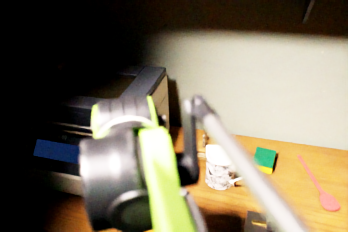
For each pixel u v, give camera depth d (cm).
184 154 33.7
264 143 97.3
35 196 82.0
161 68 90.2
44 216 76.4
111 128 36.1
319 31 79.5
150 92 80.4
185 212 24.9
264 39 84.4
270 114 96.1
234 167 21.2
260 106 95.6
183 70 96.4
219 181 80.2
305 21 76.0
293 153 92.9
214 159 85.3
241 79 92.6
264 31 83.3
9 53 111.0
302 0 76.8
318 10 77.0
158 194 24.5
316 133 95.1
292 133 97.5
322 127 93.5
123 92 79.0
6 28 107.1
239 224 72.6
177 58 94.8
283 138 99.4
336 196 78.6
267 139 98.9
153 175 26.9
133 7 90.1
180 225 22.5
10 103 114.4
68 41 102.8
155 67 91.0
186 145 33.6
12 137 104.4
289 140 99.2
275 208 16.5
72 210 77.7
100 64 94.1
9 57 111.2
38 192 83.2
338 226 71.3
